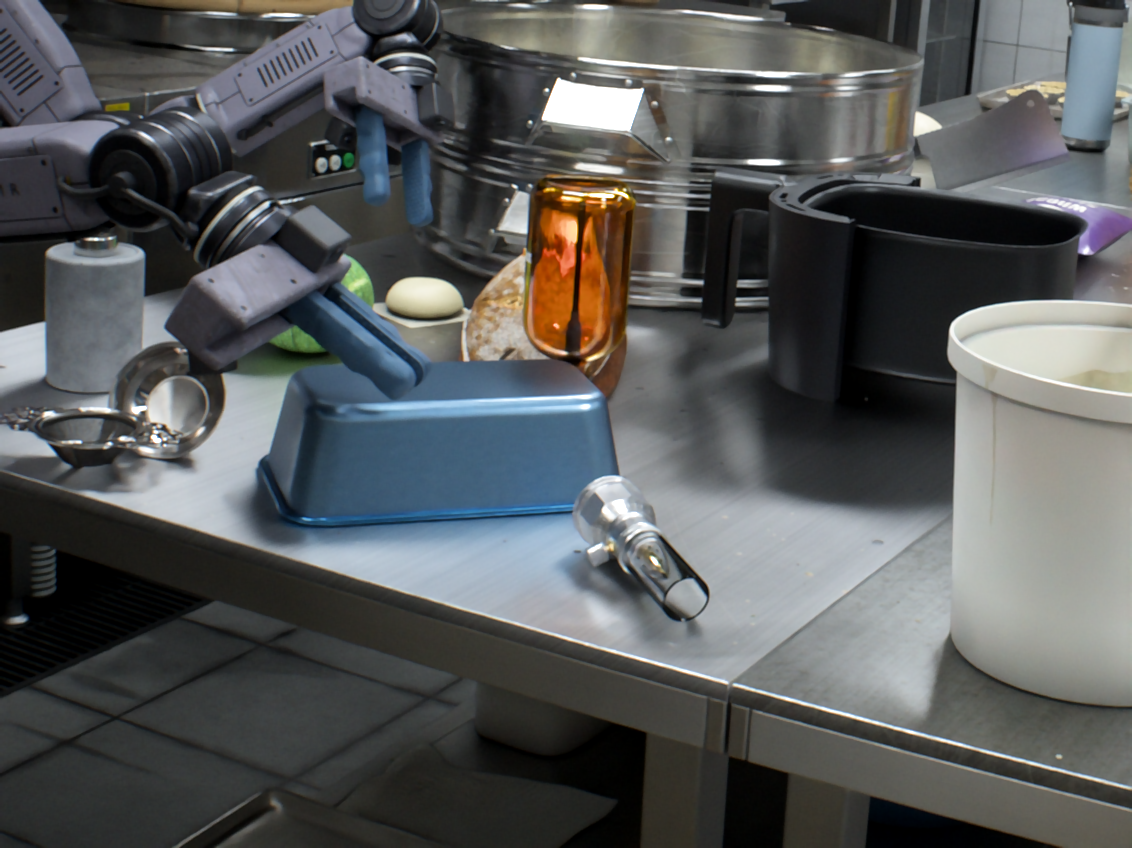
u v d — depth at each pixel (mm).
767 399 1603
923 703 1068
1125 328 1243
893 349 1620
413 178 1786
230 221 1186
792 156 1863
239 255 1160
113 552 1211
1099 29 3055
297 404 1250
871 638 1148
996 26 6541
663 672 1079
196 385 1336
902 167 2008
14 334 1530
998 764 1016
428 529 1234
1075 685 1085
